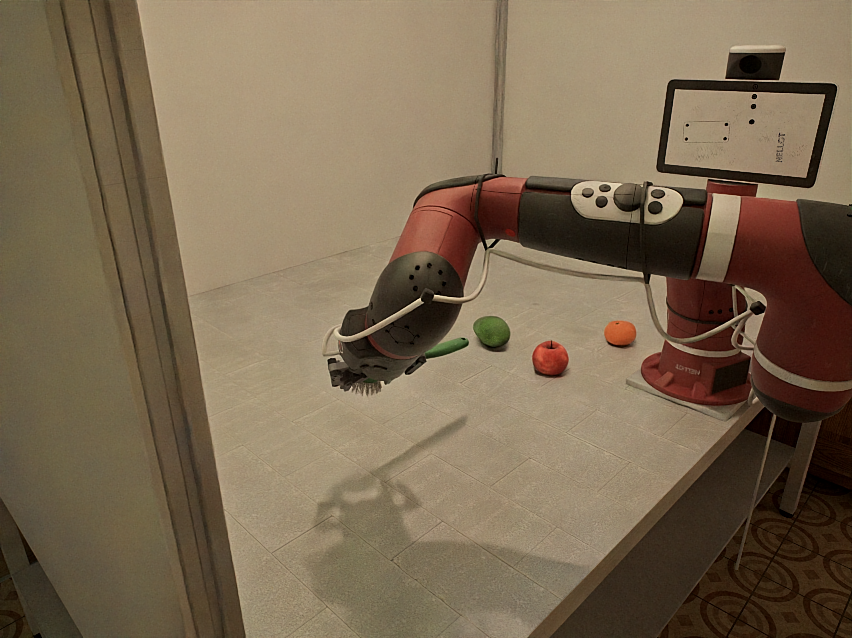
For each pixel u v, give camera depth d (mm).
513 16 2254
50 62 251
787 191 1795
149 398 312
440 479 995
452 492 966
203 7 1538
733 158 1063
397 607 771
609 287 1753
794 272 588
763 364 665
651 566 1542
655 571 1527
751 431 2064
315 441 1092
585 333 1482
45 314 386
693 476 1077
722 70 1823
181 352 318
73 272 315
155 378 311
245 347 1431
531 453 1055
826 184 1723
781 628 1647
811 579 1794
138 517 369
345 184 1997
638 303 1646
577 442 1083
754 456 1941
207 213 1694
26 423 567
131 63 264
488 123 2401
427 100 2146
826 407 645
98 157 265
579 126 2197
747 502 1750
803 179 1013
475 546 863
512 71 2324
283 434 1113
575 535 880
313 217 1944
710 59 1837
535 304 1646
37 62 262
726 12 1773
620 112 2077
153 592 399
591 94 2130
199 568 364
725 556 1877
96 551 503
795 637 1622
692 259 618
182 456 343
